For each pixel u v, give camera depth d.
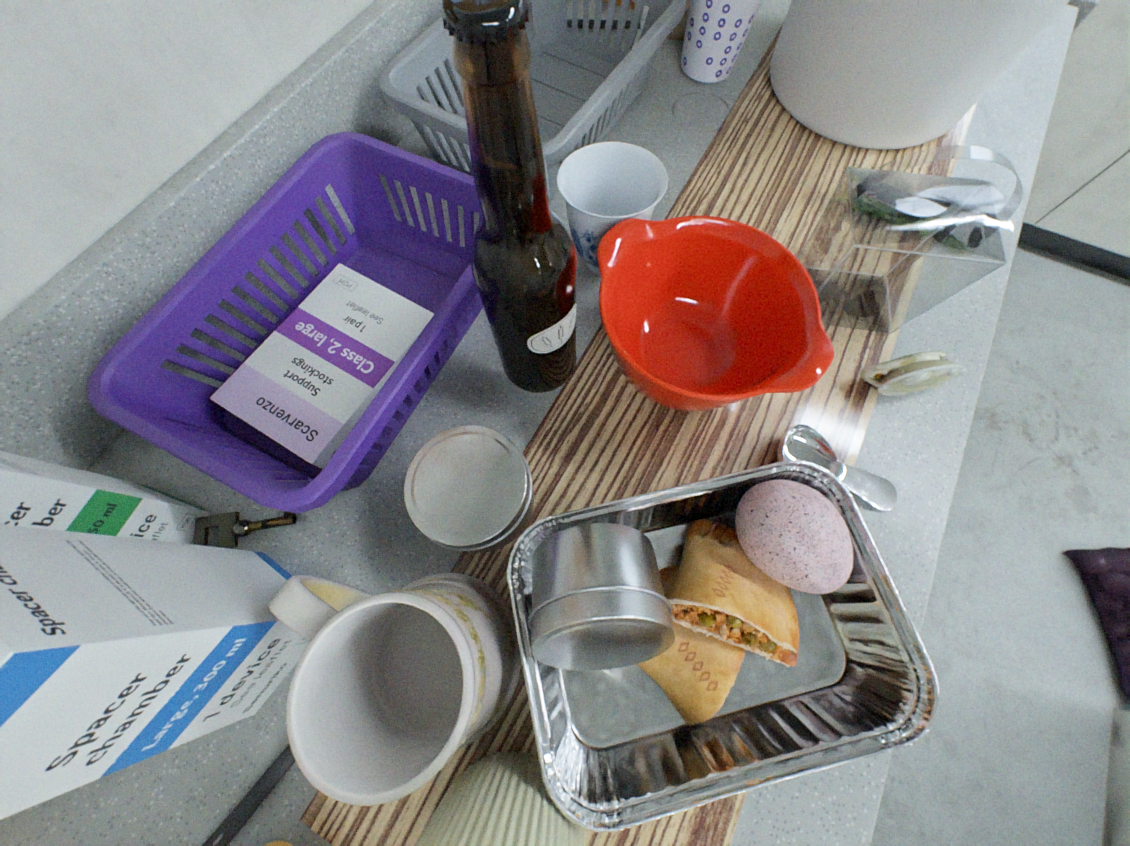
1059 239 1.487
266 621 0.221
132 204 0.291
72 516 0.230
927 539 0.302
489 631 0.234
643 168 0.329
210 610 0.198
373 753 0.210
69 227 0.270
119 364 0.271
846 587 0.270
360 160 0.345
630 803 0.218
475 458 0.267
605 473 0.318
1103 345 1.406
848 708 0.248
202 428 0.303
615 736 0.262
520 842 0.172
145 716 0.183
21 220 0.251
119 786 0.256
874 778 0.256
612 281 0.293
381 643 0.271
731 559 0.266
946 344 0.356
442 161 0.413
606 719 0.265
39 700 0.136
